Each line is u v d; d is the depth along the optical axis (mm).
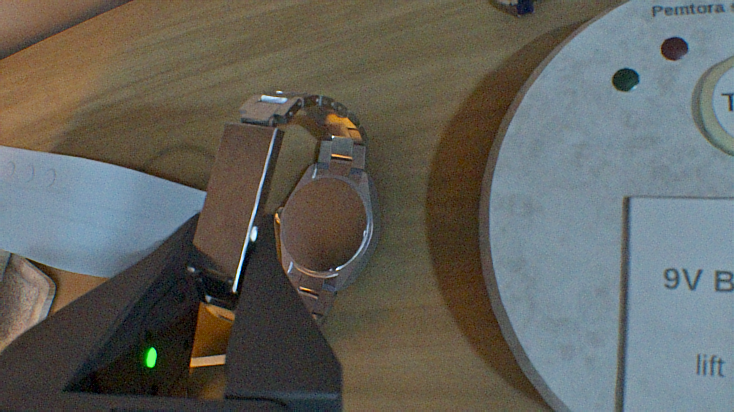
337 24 214
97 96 268
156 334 121
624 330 117
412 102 194
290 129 213
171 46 252
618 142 125
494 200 135
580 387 118
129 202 165
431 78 193
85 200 158
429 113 190
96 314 105
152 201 173
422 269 180
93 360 93
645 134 123
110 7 311
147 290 116
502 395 162
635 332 113
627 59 128
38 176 167
